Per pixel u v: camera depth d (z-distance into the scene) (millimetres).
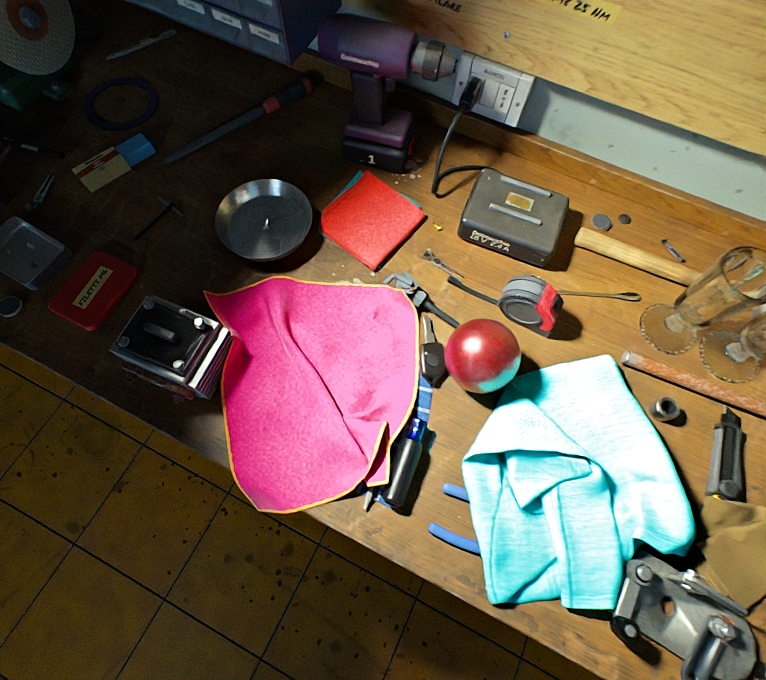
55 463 1430
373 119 688
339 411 599
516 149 766
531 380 613
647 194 722
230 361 604
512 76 645
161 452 1451
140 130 777
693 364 641
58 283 663
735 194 678
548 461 547
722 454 585
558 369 616
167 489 1409
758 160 624
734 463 579
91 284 652
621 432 573
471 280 682
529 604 523
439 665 1255
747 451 596
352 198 718
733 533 546
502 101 685
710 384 605
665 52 543
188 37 867
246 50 858
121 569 1324
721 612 515
